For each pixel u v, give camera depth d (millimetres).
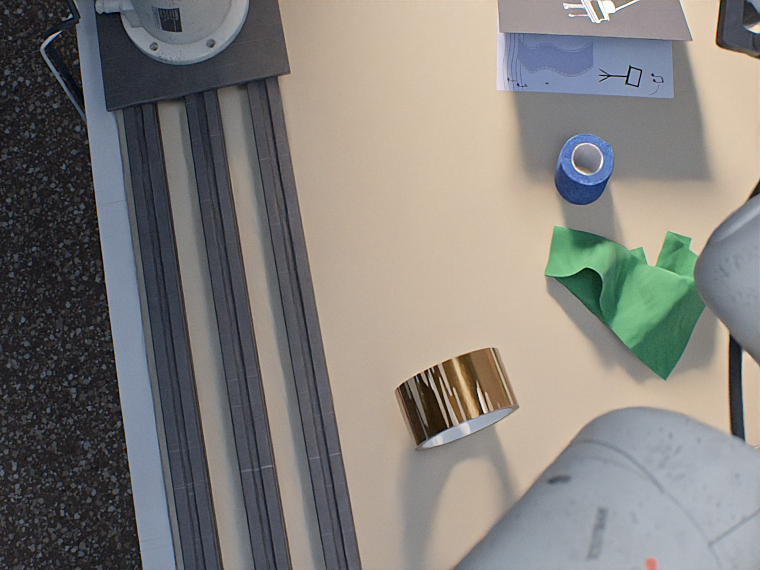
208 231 1044
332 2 1130
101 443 1744
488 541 386
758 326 497
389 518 1007
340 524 978
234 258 1037
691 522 382
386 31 1121
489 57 1111
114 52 1084
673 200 1070
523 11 1065
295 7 1130
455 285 1056
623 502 381
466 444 1021
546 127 1091
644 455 397
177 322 1024
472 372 940
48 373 1773
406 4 1127
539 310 1048
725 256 501
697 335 1038
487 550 379
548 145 1087
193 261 1070
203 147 1065
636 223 1065
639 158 1081
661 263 1046
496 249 1063
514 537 378
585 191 1036
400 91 1105
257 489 992
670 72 1101
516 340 1042
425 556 998
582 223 1067
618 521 376
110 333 1786
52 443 1746
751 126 1085
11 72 1901
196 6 1020
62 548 1707
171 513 1014
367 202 1078
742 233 499
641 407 421
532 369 1035
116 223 1084
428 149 1089
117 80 1077
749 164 1076
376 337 1047
